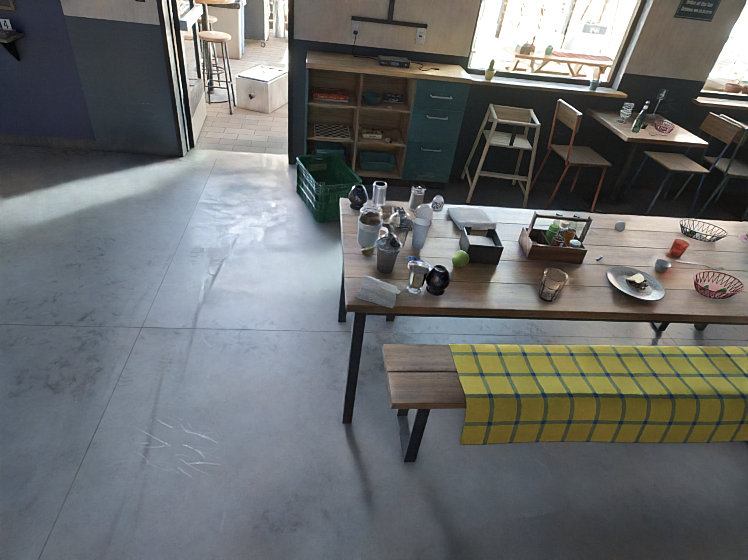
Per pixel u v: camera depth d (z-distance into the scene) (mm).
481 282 1842
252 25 7644
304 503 1821
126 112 3899
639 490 2025
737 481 2116
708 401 1875
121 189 3593
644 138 3603
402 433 2100
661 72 4070
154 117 3942
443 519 1830
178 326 2503
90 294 2626
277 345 2472
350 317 2711
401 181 4135
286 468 1928
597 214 2441
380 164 4045
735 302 1923
